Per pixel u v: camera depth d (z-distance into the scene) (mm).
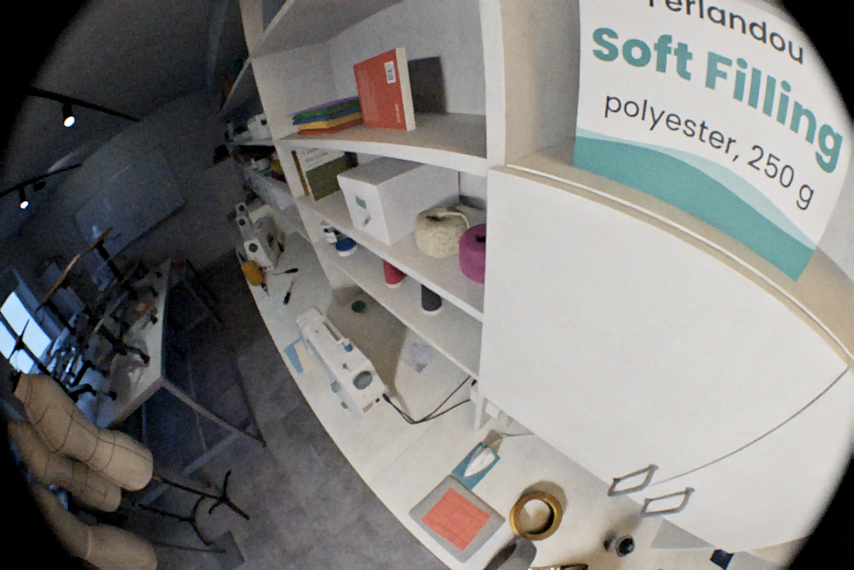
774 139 62
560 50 218
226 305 2638
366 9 430
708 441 168
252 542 950
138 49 456
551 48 206
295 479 1319
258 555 890
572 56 241
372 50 582
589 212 189
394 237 598
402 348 1155
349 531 1092
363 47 593
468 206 703
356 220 656
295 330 1286
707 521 181
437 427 886
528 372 384
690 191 149
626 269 187
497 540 574
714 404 154
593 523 544
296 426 1601
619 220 172
